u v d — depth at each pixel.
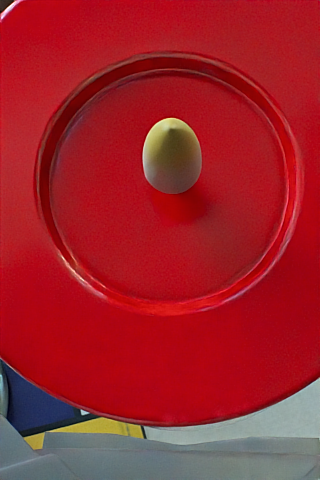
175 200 0.183
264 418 0.505
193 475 0.128
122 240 0.182
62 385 0.176
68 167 0.184
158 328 0.176
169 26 0.184
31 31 0.184
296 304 0.176
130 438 0.136
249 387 0.174
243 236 0.181
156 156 0.162
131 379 0.175
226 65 0.182
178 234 0.182
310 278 0.177
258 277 0.177
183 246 0.182
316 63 0.182
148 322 0.177
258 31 0.183
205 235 0.182
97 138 0.185
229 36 0.183
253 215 0.182
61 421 0.500
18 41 0.184
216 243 0.181
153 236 0.182
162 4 0.184
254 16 0.183
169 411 0.174
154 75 0.186
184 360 0.175
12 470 0.113
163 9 0.184
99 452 0.131
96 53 0.183
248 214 0.182
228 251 0.181
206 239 0.182
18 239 0.179
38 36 0.184
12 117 0.182
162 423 0.174
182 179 0.168
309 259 0.177
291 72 0.182
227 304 0.177
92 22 0.184
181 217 0.183
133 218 0.183
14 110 0.183
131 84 0.186
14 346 0.177
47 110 0.182
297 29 0.183
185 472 0.128
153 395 0.175
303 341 0.175
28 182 0.181
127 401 0.175
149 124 0.185
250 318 0.176
